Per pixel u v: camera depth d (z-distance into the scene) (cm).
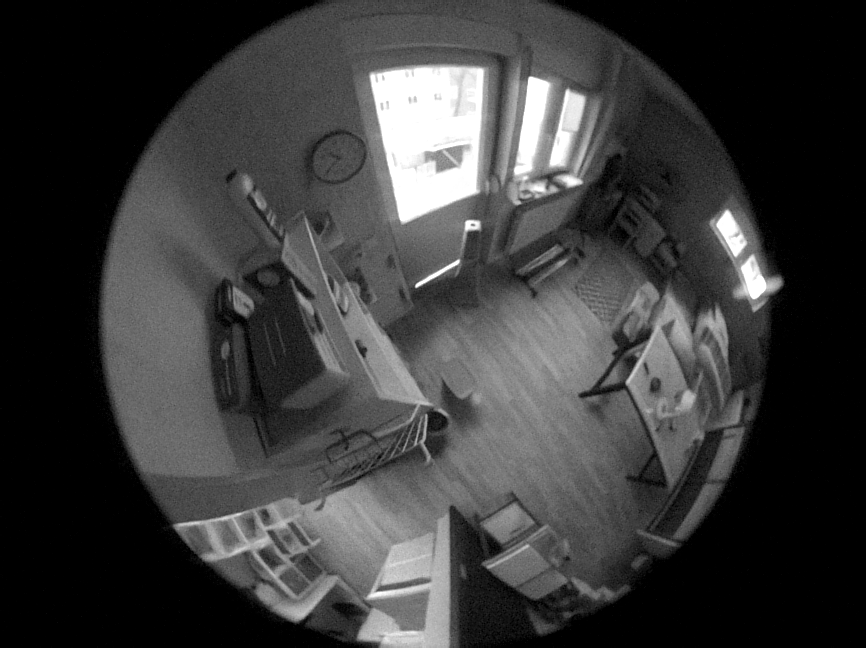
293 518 112.7
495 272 230.5
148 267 9.7
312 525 121.1
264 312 27.5
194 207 24.8
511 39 30.8
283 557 60.9
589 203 231.6
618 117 76.9
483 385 183.7
